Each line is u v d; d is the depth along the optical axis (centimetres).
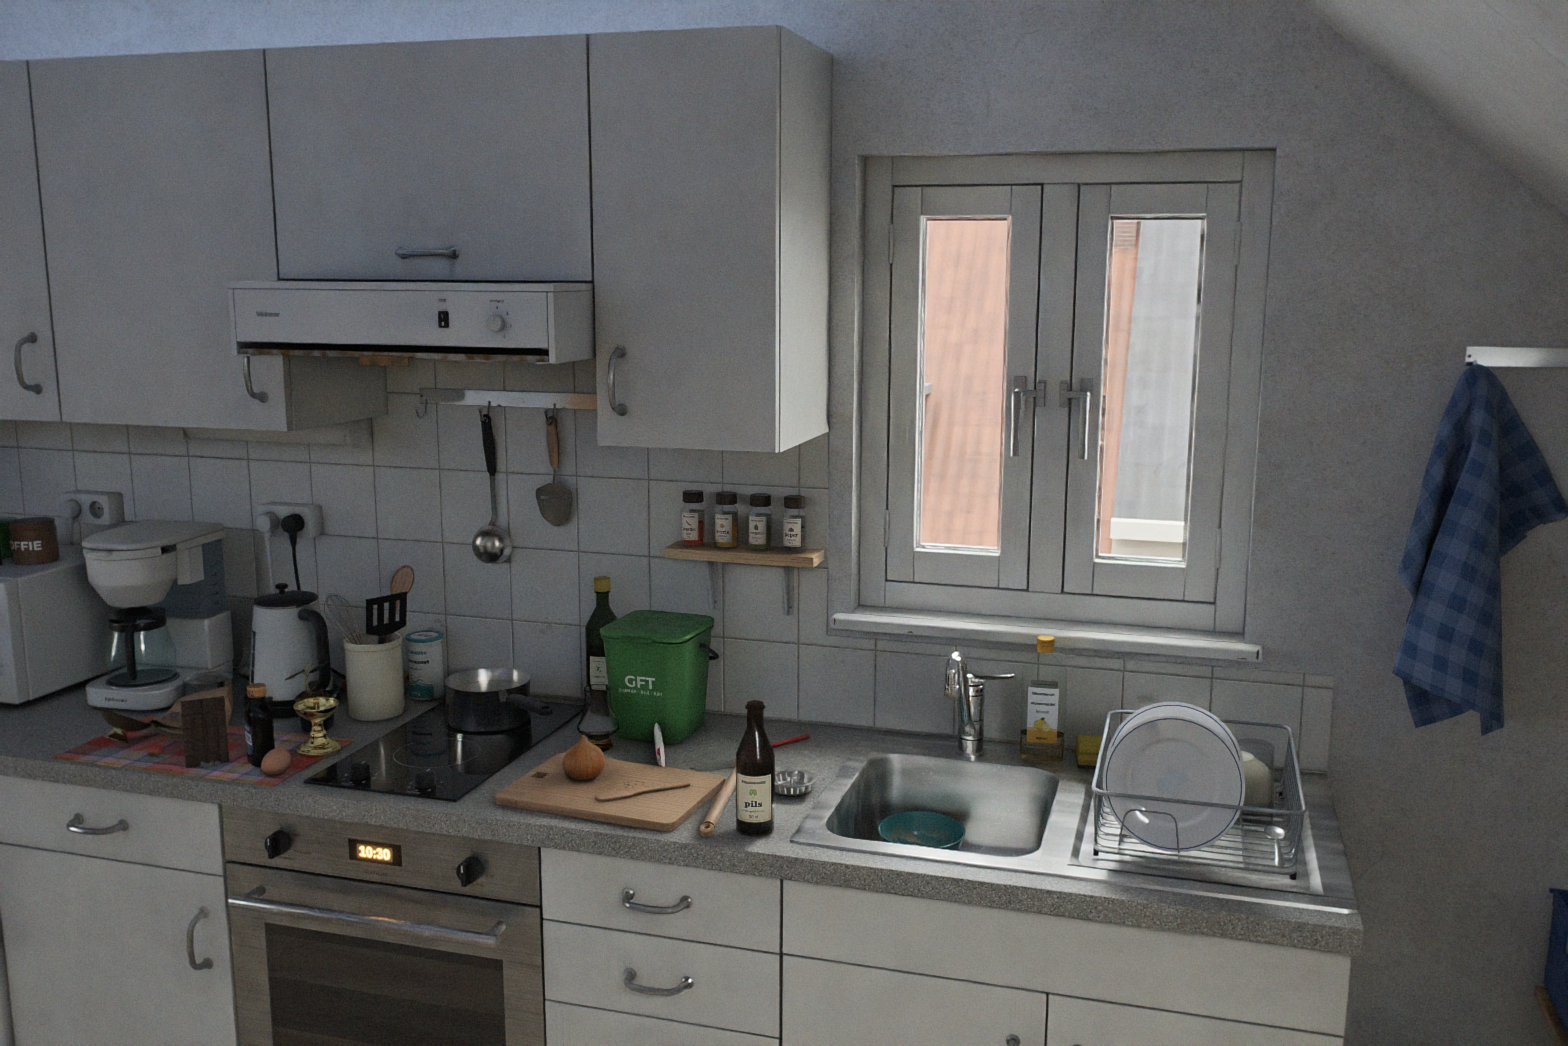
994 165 242.3
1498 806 231.7
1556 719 226.7
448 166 229.3
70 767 240.3
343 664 291.4
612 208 222.5
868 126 241.3
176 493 295.8
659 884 213.4
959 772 243.0
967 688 232.2
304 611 264.0
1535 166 199.6
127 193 248.0
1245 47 222.1
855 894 204.3
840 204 245.1
